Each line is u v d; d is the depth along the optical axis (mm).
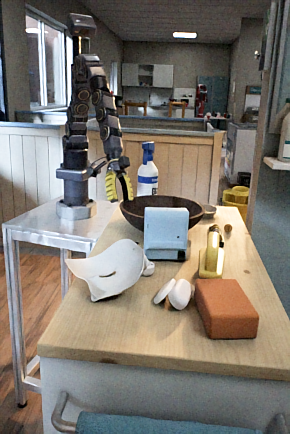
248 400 593
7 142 2852
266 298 750
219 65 11243
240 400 594
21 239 1362
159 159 2777
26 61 4524
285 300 1475
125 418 562
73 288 758
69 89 6475
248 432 546
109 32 9254
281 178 1341
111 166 992
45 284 2613
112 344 595
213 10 6800
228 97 11003
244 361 569
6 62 4020
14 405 1610
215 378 587
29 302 2386
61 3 5644
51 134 2794
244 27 7326
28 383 1544
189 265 881
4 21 3923
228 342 612
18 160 2883
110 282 738
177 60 11316
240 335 616
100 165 1046
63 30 6179
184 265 880
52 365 610
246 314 610
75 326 637
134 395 611
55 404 632
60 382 618
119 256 786
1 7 3815
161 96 11643
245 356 580
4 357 1893
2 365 1838
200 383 593
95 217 1480
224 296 661
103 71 1084
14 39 4175
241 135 5376
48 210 1541
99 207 1608
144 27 8874
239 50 7447
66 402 610
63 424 561
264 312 701
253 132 5348
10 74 4129
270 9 1216
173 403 608
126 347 590
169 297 691
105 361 586
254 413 599
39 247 3063
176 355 576
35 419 1546
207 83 10989
